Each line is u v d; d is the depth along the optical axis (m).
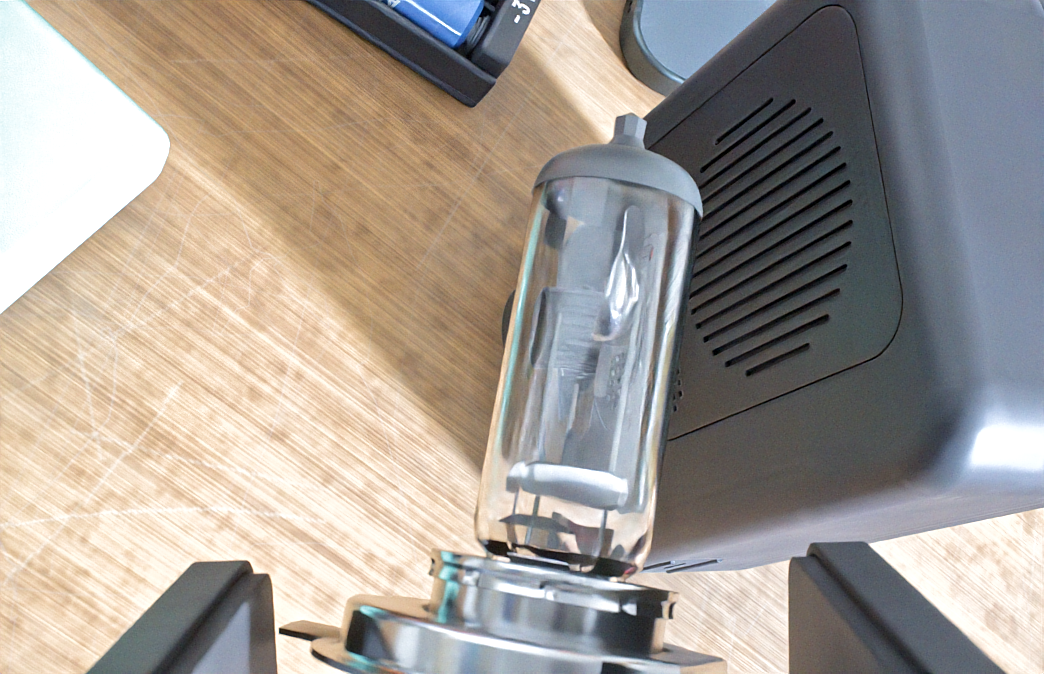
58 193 0.181
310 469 0.205
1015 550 0.277
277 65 0.226
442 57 0.232
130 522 0.189
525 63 0.254
